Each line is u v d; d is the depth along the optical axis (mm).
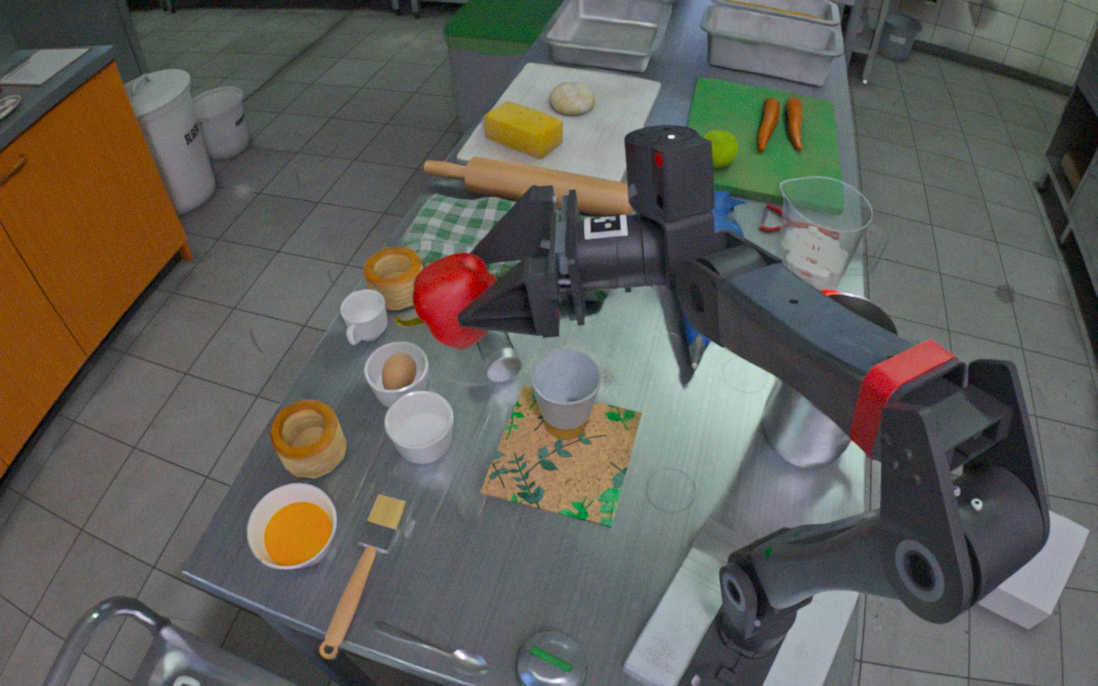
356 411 850
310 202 2597
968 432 309
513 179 1083
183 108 2321
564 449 811
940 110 3199
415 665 644
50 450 1815
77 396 1956
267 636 1498
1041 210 2659
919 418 296
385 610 681
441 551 728
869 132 2996
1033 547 309
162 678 713
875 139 2957
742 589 547
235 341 2117
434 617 678
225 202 2614
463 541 737
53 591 1517
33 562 1565
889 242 2463
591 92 1281
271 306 2221
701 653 629
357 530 742
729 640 637
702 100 1334
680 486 783
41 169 1592
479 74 2309
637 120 1274
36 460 1787
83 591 1528
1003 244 2487
